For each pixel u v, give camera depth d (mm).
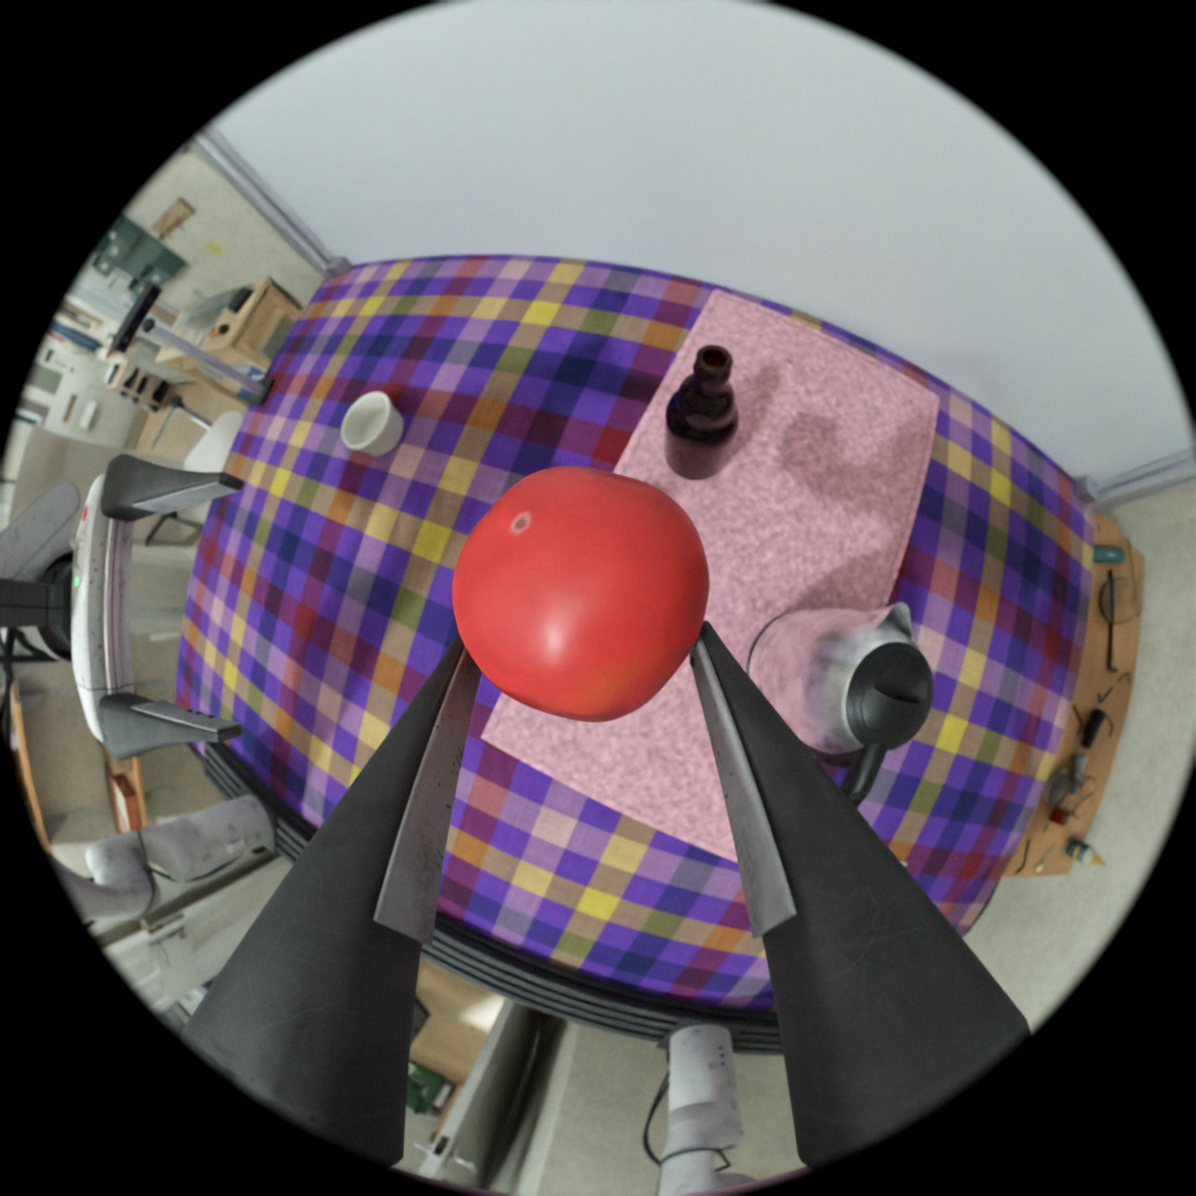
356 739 488
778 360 450
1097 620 412
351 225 454
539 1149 328
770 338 453
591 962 423
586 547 71
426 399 512
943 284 274
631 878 429
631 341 480
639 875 428
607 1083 550
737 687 82
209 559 564
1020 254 164
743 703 78
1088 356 191
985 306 258
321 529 520
